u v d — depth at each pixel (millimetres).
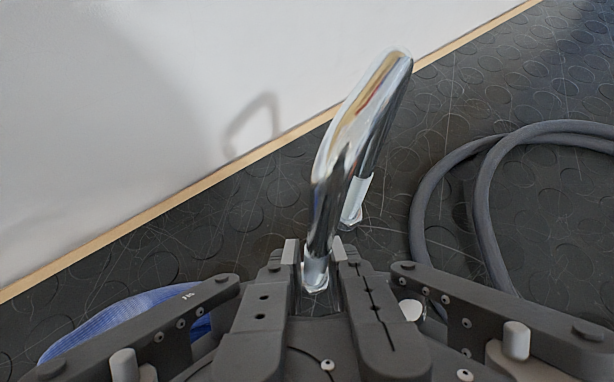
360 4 201
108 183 179
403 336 54
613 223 204
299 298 119
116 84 140
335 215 84
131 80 143
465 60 286
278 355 52
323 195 74
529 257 190
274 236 191
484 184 193
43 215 167
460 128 242
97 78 133
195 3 136
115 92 143
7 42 107
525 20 324
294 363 61
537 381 60
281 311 71
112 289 171
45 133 136
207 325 120
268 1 158
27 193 152
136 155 177
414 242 183
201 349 96
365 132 67
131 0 120
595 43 307
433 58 290
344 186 72
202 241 187
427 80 270
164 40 139
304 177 214
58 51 118
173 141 186
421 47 295
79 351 69
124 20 124
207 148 210
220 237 189
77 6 111
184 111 175
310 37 194
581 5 343
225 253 184
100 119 148
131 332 75
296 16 176
